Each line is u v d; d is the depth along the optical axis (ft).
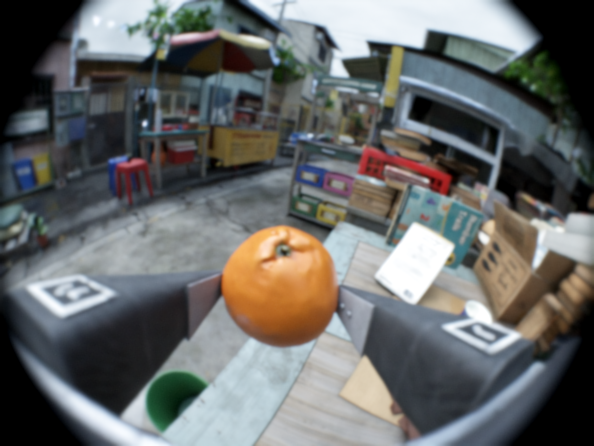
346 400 0.691
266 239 0.252
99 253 3.212
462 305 1.316
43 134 4.200
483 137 4.154
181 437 0.386
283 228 0.271
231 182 9.199
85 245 3.228
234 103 19.726
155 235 4.417
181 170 10.102
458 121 4.911
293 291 0.221
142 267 3.353
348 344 1.001
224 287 0.257
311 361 0.884
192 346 2.293
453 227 1.420
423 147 5.915
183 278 0.189
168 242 4.299
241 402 0.626
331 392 0.730
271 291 0.221
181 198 6.866
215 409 0.562
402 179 2.231
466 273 1.826
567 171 2.837
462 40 8.748
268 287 0.222
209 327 2.667
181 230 4.873
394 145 3.202
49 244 2.586
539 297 0.821
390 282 1.448
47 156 4.516
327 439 0.503
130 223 4.604
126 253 3.543
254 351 0.887
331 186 5.968
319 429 0.550
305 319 0.221
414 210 1.547
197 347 2.305
